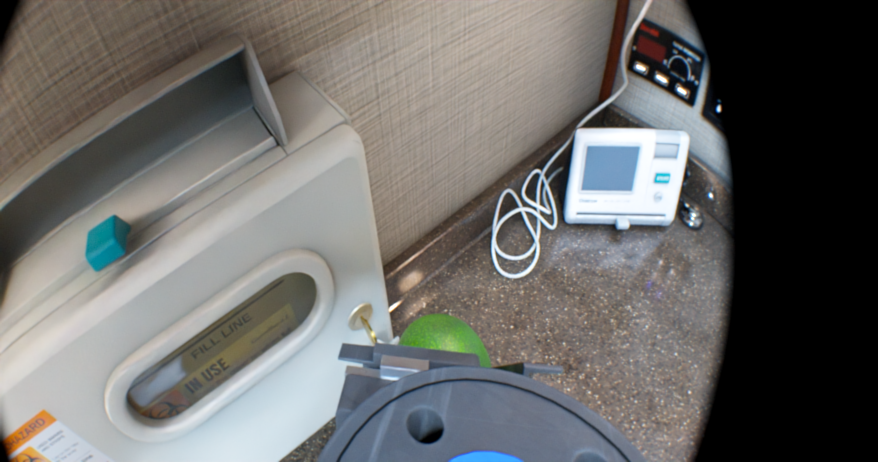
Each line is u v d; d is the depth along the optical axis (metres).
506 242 0.555
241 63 0.260
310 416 0.353
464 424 0.058
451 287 0.528
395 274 0.496
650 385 0.379
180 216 0.210
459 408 0.061
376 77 0.352
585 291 0.474
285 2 0.274
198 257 0.202
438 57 0.381
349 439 0.057
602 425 0.054
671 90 0.497
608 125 0.625
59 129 0.227
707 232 0.472
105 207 0.240
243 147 0.243
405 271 0.506
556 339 0.445
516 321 0.473
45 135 0.223
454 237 0.533
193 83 0.253
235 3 0.255
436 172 0.471
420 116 0.408
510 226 0.572
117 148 0.244
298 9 0.282
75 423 0.205
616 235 0.514
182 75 0.208
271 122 0.238
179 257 0.196
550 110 0.552
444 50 0.381
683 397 0.357
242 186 0.214
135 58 0.236
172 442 0.263
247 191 0.210
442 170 0.475
